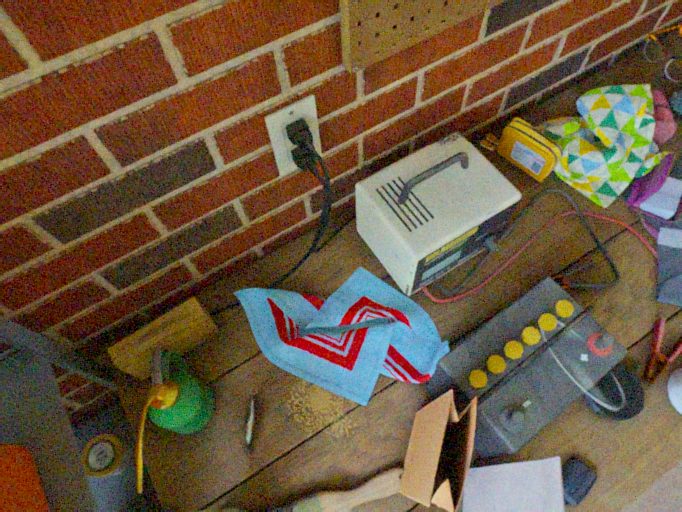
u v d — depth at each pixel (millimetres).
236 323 763
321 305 763
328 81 583
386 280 789
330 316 749
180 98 485
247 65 498
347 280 790
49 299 611
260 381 718
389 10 521
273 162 643
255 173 640
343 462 661
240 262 797
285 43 508
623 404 663
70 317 666
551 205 845
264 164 636
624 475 640
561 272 784
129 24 402
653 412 676
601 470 644
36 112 415
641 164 843
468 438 467
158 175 548
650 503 1386
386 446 669
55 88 408
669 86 967
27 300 588
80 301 646
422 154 720
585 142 847
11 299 572
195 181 594
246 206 686
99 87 429
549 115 943
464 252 738
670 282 754
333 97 610
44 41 376
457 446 560
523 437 522
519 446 519
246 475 658
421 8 546
